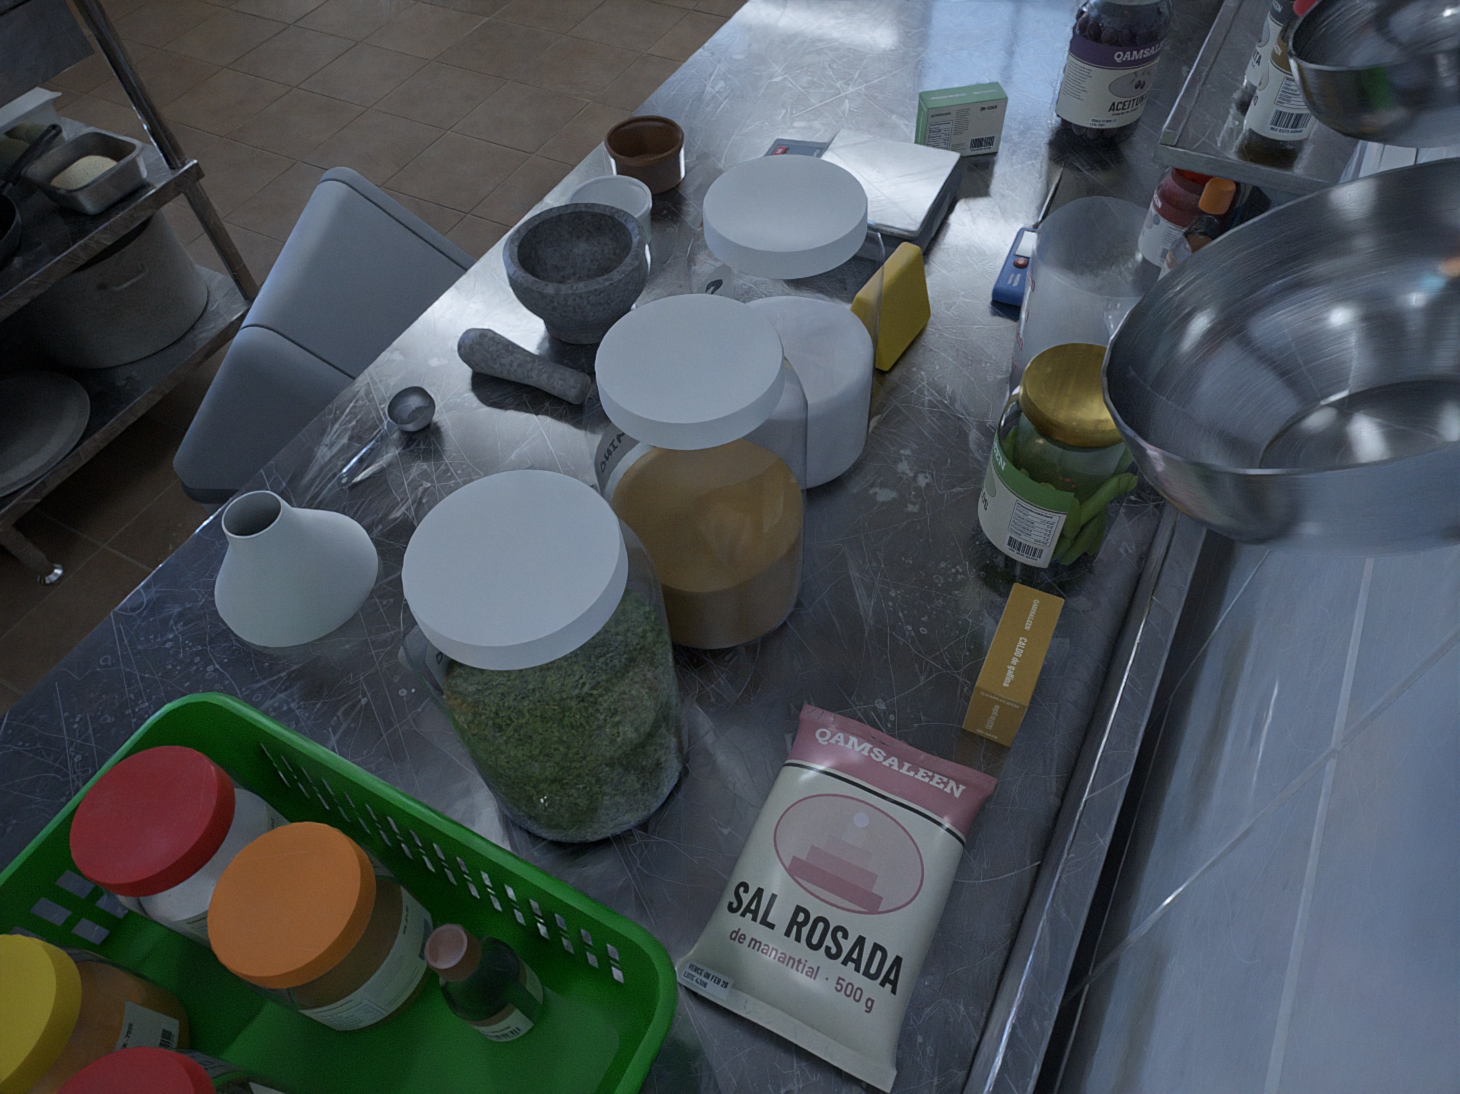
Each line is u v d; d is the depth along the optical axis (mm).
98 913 575
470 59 3049
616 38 3084
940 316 905
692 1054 549
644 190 974
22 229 1736
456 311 944
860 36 1221
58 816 540
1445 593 261
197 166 1849
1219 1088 280
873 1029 525
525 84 2945
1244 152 697
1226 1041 289
